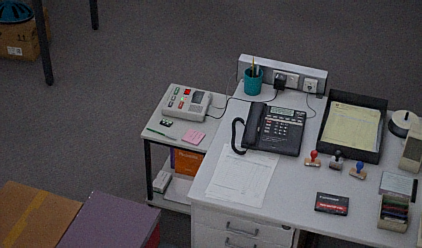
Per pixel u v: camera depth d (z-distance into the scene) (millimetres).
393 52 4389
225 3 4798
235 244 2489
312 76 2806
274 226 2358
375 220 2312
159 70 4147
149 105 3882
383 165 2528
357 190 2423
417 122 2656
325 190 2419
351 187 2434
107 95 3941
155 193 3080
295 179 2458
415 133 2415
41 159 3507
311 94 2853
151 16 4633
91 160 3515
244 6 4774
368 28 4607
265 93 2848
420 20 4722
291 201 2373
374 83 4116
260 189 2412
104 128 3714
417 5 4888
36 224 2796
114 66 4167
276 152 2541
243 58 2881
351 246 2854
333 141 2601
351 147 2507
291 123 2597
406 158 2475
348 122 2692
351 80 4131
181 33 4476
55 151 3558
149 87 4012
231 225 2423
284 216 2317
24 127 3699
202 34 4474
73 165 3481
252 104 2669
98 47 4323
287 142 2547
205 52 4313
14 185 2967
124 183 3394
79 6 4715
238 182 2436
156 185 3065
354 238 2251
